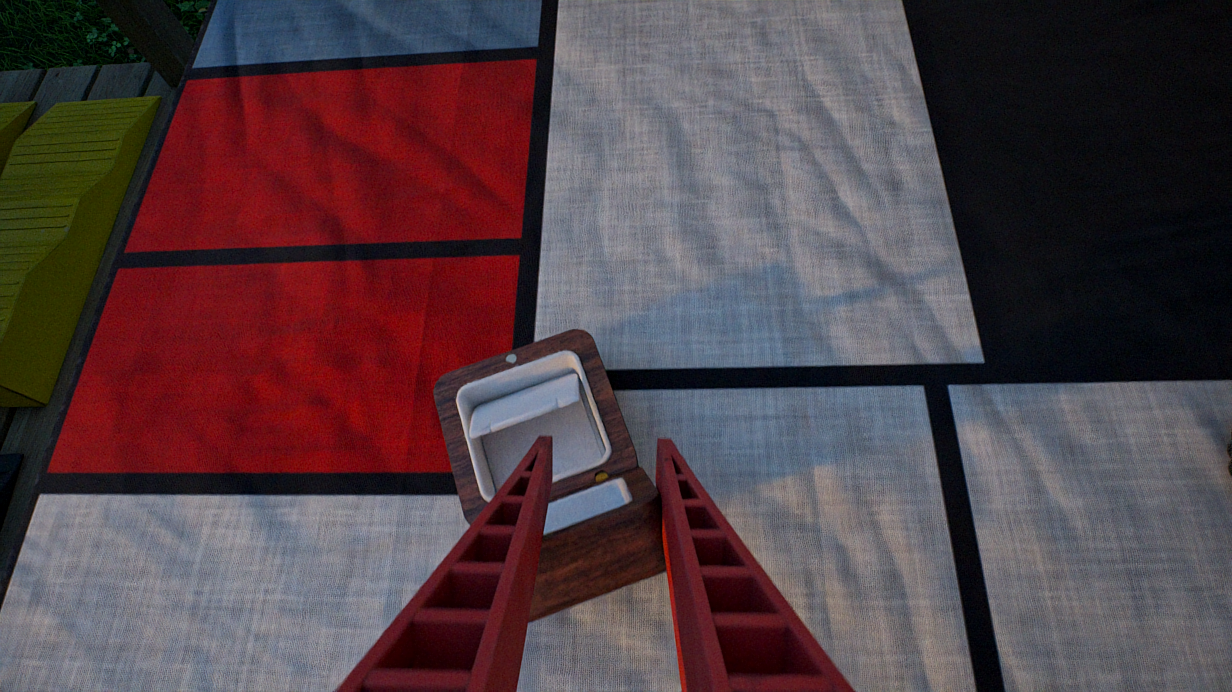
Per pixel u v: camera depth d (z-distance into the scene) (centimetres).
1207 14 31.9
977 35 32.3
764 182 29.8
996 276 27.1
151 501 25.9
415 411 26.6
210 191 32.0
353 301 28.9
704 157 30.6
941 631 22.0
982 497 23.7
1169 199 27.9
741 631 10.6
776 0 34.3
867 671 21.7
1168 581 22.1
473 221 30.1
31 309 92.5
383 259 29.6
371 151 32.2
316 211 31.0
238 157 32.7
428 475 25.5
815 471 24.5
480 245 29.5
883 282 27.3
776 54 32.8
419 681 9.1
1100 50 31.4
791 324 26.9
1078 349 25.6
